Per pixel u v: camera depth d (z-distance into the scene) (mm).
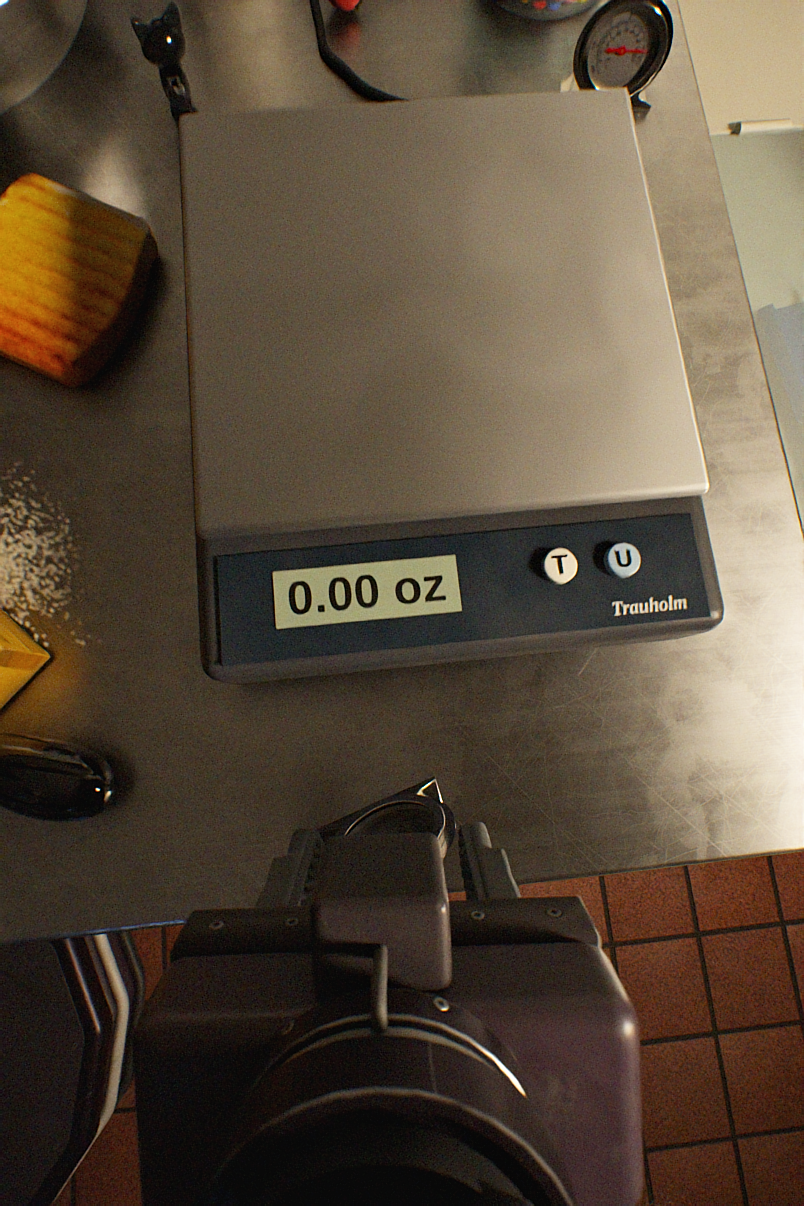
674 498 312
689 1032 1133
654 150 427
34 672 343
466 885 239
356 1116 112
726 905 1177
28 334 363
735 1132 1104
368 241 318
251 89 429
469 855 236
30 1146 850
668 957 1156
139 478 372
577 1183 138
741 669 359
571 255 320
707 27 525
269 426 297
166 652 352
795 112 510
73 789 309
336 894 148
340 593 296
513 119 335
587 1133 137
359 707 349
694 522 310
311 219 320
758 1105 1113
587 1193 138
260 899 212
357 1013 129
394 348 307
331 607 295
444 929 144
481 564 302
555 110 337
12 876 327
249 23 440
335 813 338
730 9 530
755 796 345
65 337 365
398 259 317
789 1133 1106
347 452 296
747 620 365
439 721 349
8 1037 875
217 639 293
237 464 293
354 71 434
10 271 372
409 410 301
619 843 338
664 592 301
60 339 364
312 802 338
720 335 401
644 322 313
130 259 375
